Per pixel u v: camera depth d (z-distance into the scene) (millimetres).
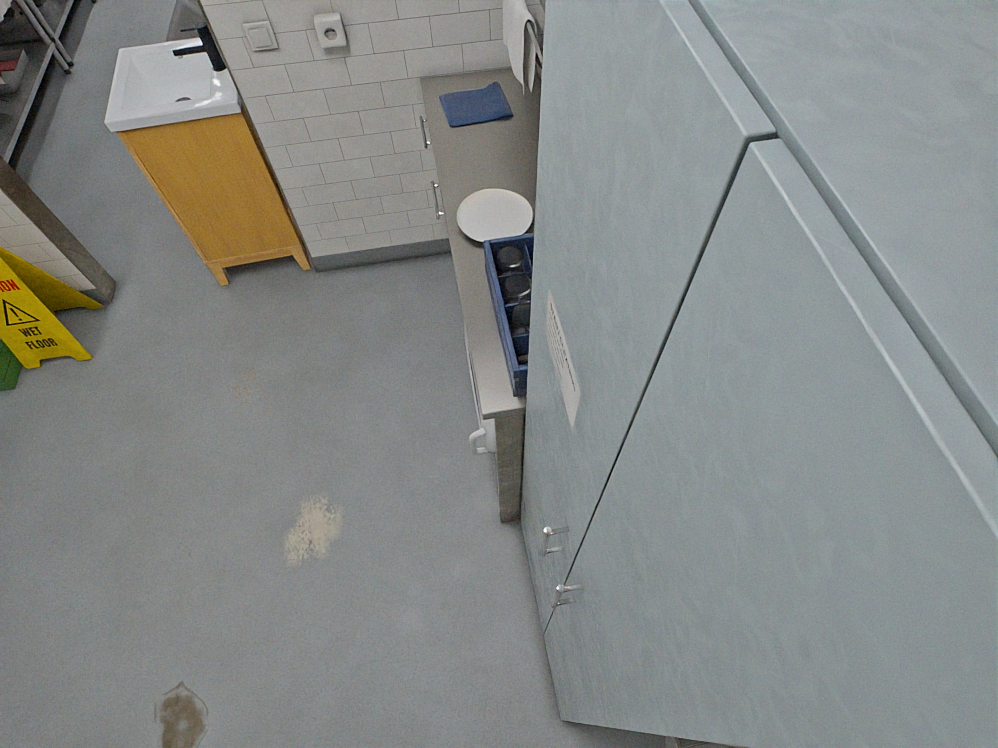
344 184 2340
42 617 1948
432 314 2595
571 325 684
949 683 191
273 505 2142
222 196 2288
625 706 737
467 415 2328
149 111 1956
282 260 2776
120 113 1953
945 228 221
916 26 295
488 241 1441
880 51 284
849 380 216
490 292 1488
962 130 251
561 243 665
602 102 442
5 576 2019
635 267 430
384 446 2261
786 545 280
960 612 182
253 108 2000
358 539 2073
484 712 1788
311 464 2225
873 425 207
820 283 223
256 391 2398
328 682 1836
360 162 2265
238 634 1913
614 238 468
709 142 290
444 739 1753
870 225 222
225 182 2239
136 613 1951
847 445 223
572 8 478
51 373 2456
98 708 1806
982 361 190
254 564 2031
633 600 603
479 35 1929
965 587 178
